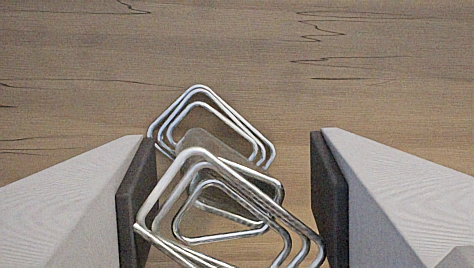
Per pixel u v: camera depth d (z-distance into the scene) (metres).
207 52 0.149
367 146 0.112
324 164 0.110
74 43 0.145
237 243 0.153
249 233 0.106
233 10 0.149
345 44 0.153
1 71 0.144
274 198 0.108
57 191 0.089
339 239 0.101
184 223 0.151
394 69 0.155
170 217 0.151
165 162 0.150
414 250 0.064
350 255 0.101
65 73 0.146
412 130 0.156
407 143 0.157
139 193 0.106
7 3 0.143
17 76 0.145
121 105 0.148
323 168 0.111
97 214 0.086
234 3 0.149
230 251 0.153
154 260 0.151
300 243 0.155
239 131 0.147
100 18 0.146
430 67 0.156
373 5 0.153
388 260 0.075
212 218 0.152
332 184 0.101
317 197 0.121
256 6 0.150
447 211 0.076
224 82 0.150
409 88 0.156
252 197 0.103
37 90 0.145
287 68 0.152
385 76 0.155
